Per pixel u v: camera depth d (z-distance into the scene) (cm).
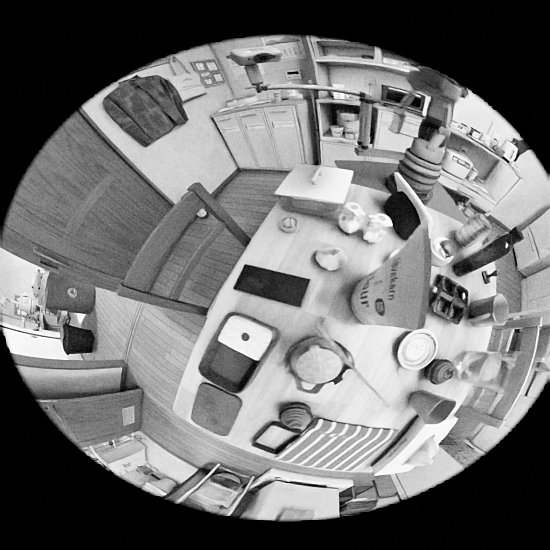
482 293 26.7
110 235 75.6
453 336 25.7
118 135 35.7
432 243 30.0
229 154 132.3
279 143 107.0
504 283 75.5
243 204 139.0
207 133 93.5
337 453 19.7
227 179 151.4
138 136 46.1
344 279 34.6
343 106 71.4
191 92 41.9
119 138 38.2
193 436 75.8
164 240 40.9
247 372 30.8
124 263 94.3
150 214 99.7
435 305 26.7
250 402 28.5
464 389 19.3
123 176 62.0
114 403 59.1
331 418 24.8
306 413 23.0
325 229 39.0
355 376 27.7
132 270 34.6
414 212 28.5
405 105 6.4
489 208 65.8
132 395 80.7
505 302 17.6
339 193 32.8
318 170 32.7
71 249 50.0
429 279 11.9
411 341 27.2
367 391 26.0
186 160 97.6
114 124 26.0
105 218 66.6
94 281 72.4
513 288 70.2
